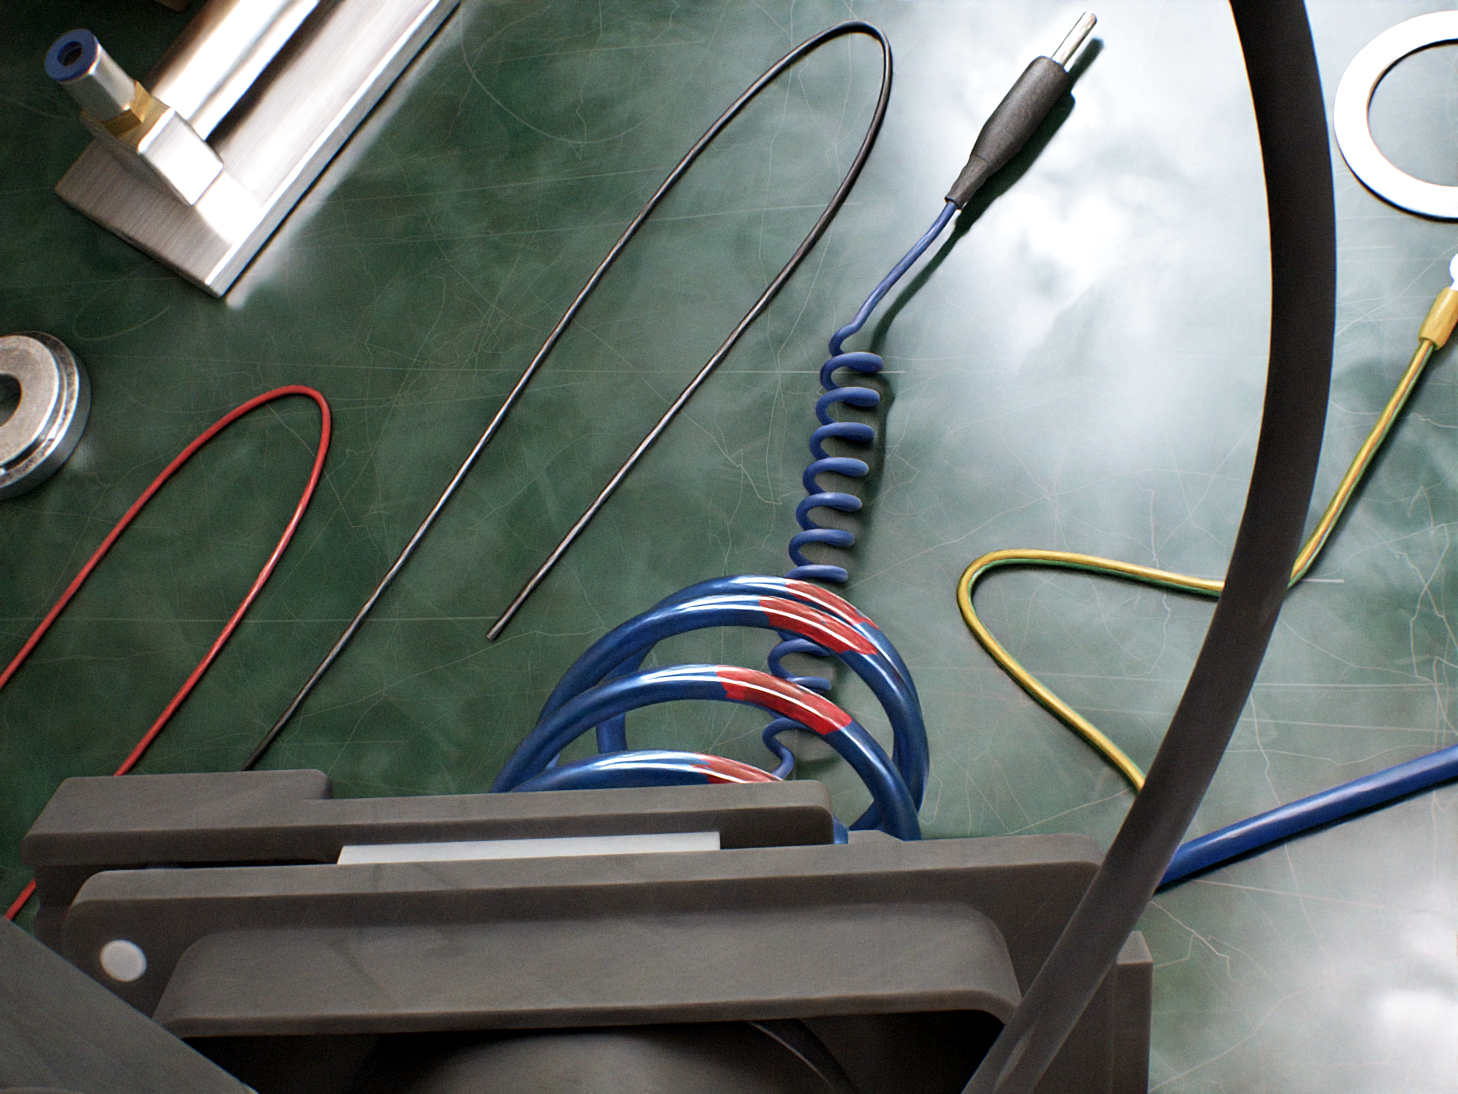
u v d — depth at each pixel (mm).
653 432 495
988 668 449
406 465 515
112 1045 134
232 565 520
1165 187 481
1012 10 513
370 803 233
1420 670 420
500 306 525
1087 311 475
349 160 560
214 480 532
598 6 554
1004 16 513
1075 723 434
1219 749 155
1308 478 146
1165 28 497
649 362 505
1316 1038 399
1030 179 493
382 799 234
